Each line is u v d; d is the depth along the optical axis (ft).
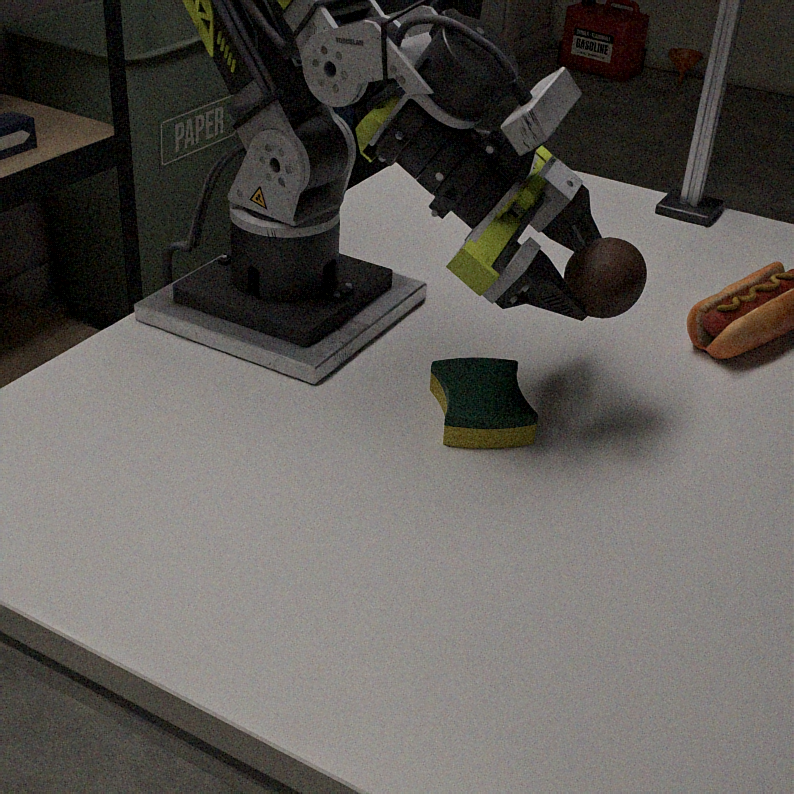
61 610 2.202
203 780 4.769
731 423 2.910
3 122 5.770
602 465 2.719
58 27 7.420
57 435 2.701
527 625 2.238
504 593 2.314
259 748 1.979
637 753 1.981
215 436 2.733
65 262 7.845
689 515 2.570
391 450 2.724
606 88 13.548
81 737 4.925
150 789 4.716
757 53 13.678
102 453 2.649
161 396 2.870
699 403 2.984
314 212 3.059
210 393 2.895
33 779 4.726
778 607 2.323
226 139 7.736
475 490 2.606
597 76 13.957
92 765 4.803
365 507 2.530
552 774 1.932
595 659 2.169
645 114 12.779
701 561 2.434
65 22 7.460
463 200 2.687
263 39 2.907
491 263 2.544
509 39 13.818
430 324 3.273
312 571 2.339
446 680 2.102
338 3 2.705
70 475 2.570
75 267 7.815
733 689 2.123
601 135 12.082
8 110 6.411
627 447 2.790
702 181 4.003
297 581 2.310
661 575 2.388
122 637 2.150
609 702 2.078
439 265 3.610
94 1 7.689
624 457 2.753
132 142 6.992
